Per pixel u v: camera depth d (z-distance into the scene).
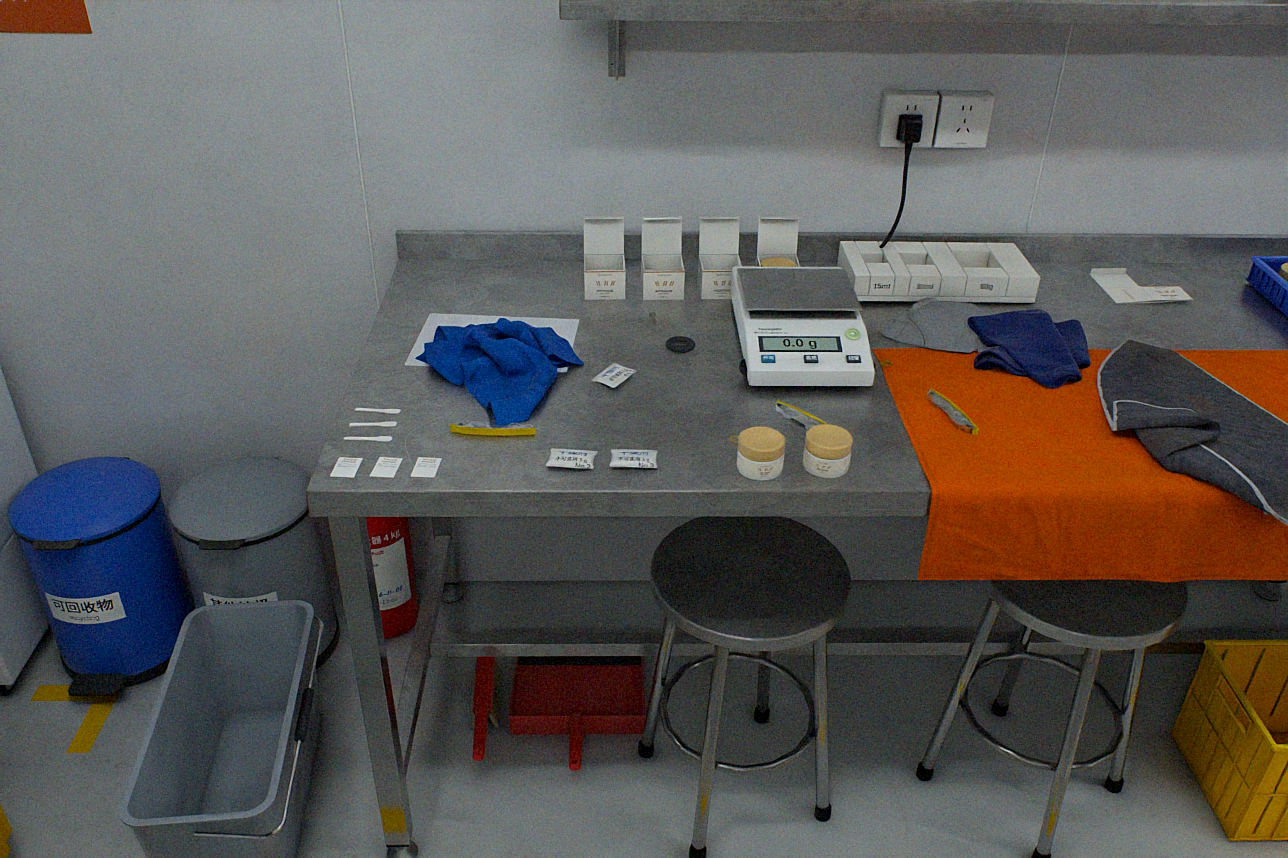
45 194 1.868
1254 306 1.805
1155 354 1.621
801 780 1.917
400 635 2.207
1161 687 2.113
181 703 1.796
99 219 1.894
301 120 1.807
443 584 2.110
